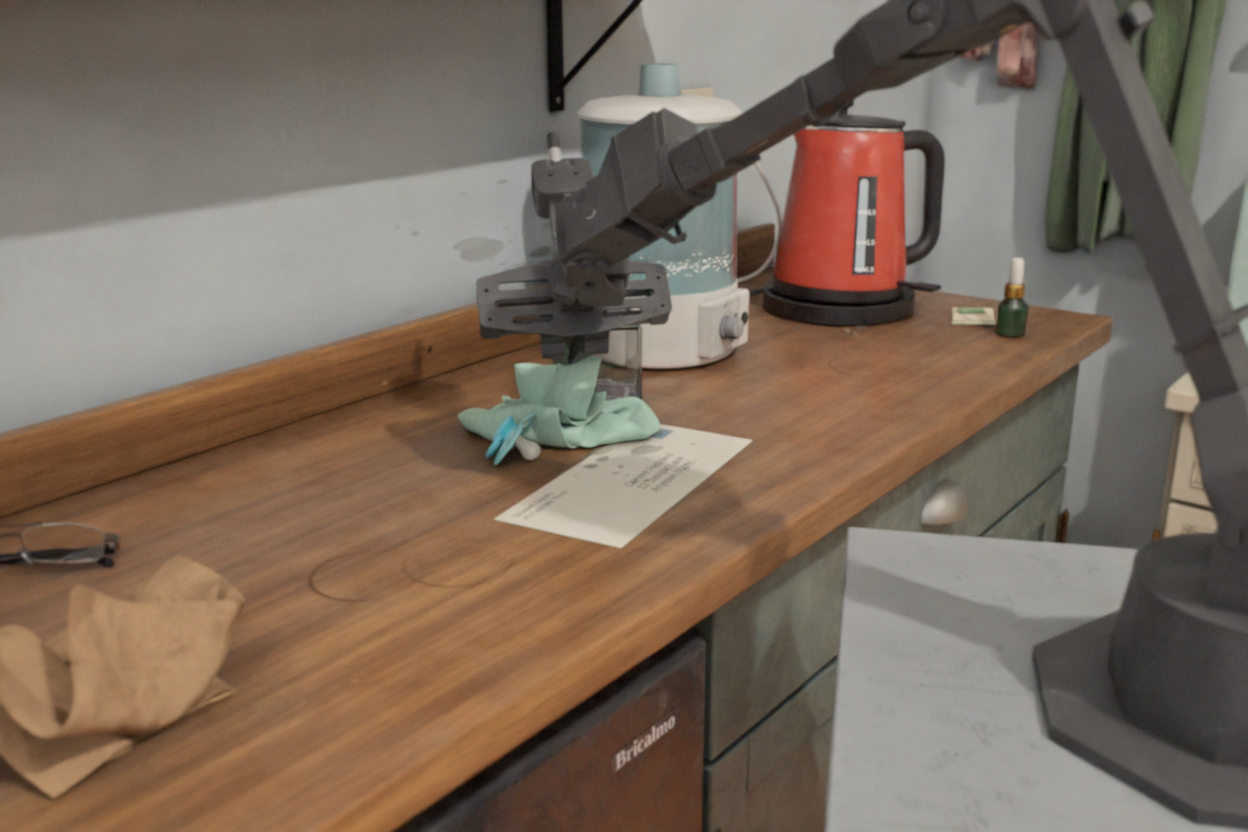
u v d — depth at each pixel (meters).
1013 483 1.368
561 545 0.856
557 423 1.013
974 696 0.692
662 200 0.798
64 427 0.926
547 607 0.770
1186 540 0.693
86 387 0.972
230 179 1.038
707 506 0.920
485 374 1.236
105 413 0.950
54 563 0.810
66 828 0.569
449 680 0.689
